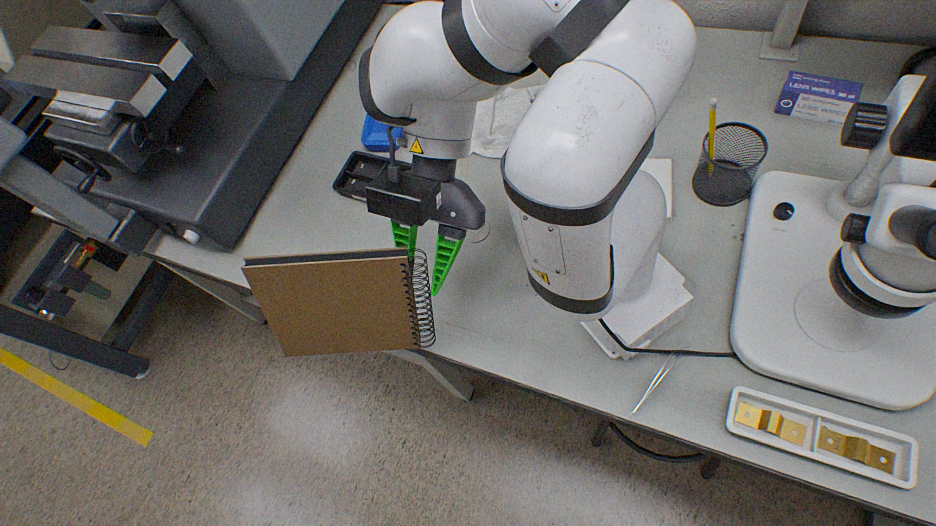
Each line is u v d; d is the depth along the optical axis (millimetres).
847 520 1240
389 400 1656
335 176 989
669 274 671
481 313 790
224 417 1766
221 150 921
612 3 325
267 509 1588
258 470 1652
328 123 1060
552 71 361
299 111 1015
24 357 2106
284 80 970
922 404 603
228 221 918
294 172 1020
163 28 872
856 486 583
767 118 826
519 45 375
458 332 785
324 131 1053
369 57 507
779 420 618
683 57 342
